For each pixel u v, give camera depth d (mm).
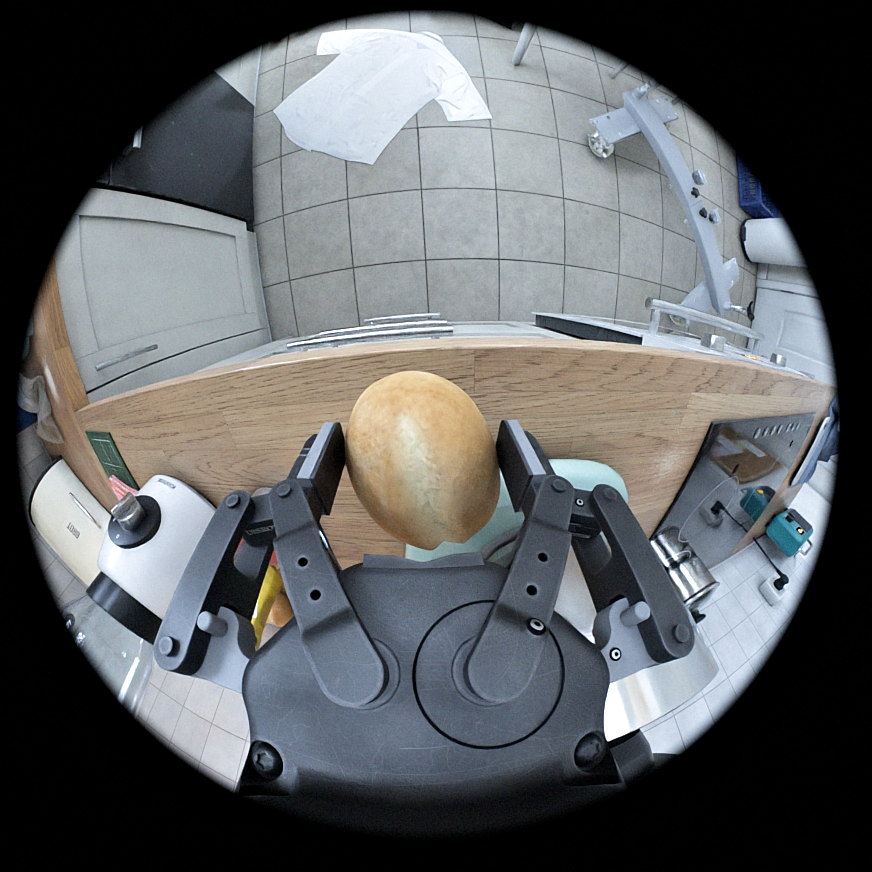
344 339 262
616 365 163
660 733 147
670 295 846
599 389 173
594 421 186
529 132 575
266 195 696
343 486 221
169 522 180
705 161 419
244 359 524
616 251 792
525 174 677
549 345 160
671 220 661
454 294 935
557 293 911
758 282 652
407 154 655
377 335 261
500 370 169
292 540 53
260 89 393
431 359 166
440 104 529
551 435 193
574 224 761
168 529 175
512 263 865
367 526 247
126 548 129
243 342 749
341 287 918
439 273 896
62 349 149
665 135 345
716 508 254
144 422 191
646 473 215
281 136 561
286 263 855
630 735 61
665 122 327
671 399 174
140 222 257
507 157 646
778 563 287
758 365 175
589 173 635
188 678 266
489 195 735
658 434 192
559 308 941
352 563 284
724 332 881
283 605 334
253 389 176
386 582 52
